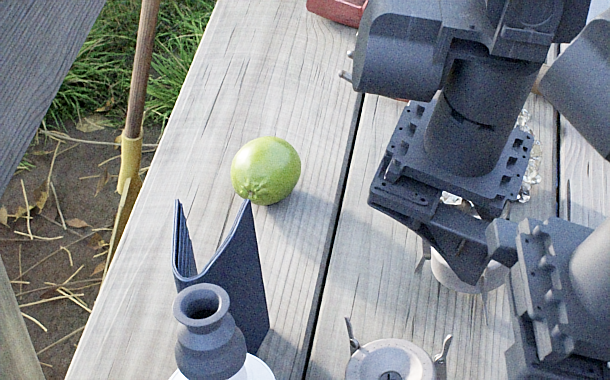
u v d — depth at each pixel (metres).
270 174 1.009
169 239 1.028
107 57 2.729
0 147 0.710
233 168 1.025
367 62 0.746
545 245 0.575
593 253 0.547
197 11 2.834
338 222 1.029
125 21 2.832
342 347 0.916
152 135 2.489
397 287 0.959
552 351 0.532
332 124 1.129
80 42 0.830
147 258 1.012
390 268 0.976
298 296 0.962
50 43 0.777
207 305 0.731
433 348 0.907
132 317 0.961
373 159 1.084
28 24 0.741
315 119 1.137
